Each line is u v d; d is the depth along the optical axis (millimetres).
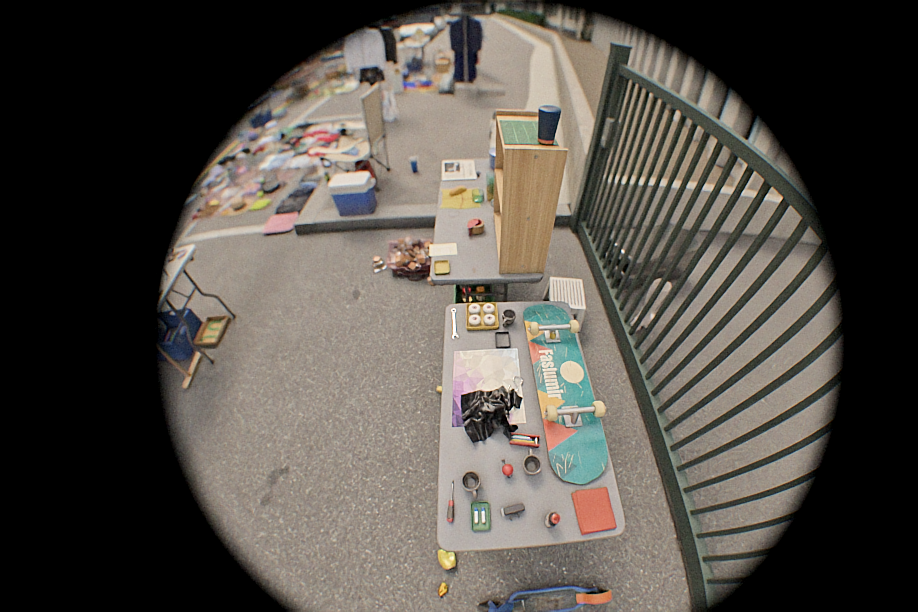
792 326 872
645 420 1876
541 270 1558
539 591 1284
